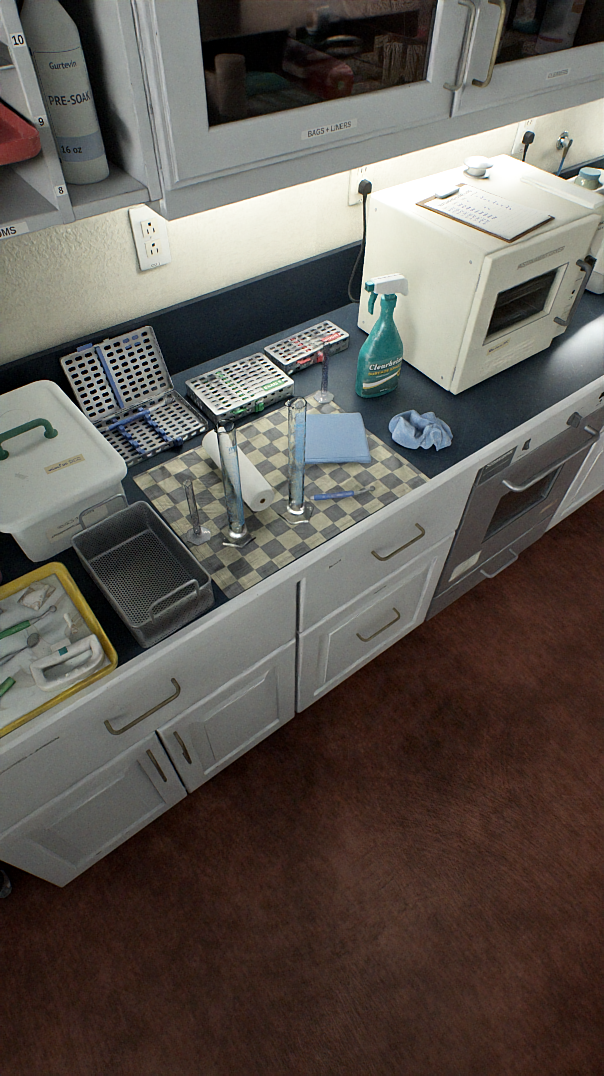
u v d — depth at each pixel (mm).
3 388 1125
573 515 2269
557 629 1949
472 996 1339
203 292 1286
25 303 1067
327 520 1092
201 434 1232
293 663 1343
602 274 1579
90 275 1108
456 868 1501
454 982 1355
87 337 1174
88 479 961
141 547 1039
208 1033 1287
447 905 1450
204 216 1174
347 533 1075
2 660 884
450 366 1281
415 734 1715
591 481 1992
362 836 1542
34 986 1331
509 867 1505
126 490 1127
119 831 1345
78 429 1040
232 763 1650
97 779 1096
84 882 1460
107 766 1092
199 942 1390
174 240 1167
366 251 1328
